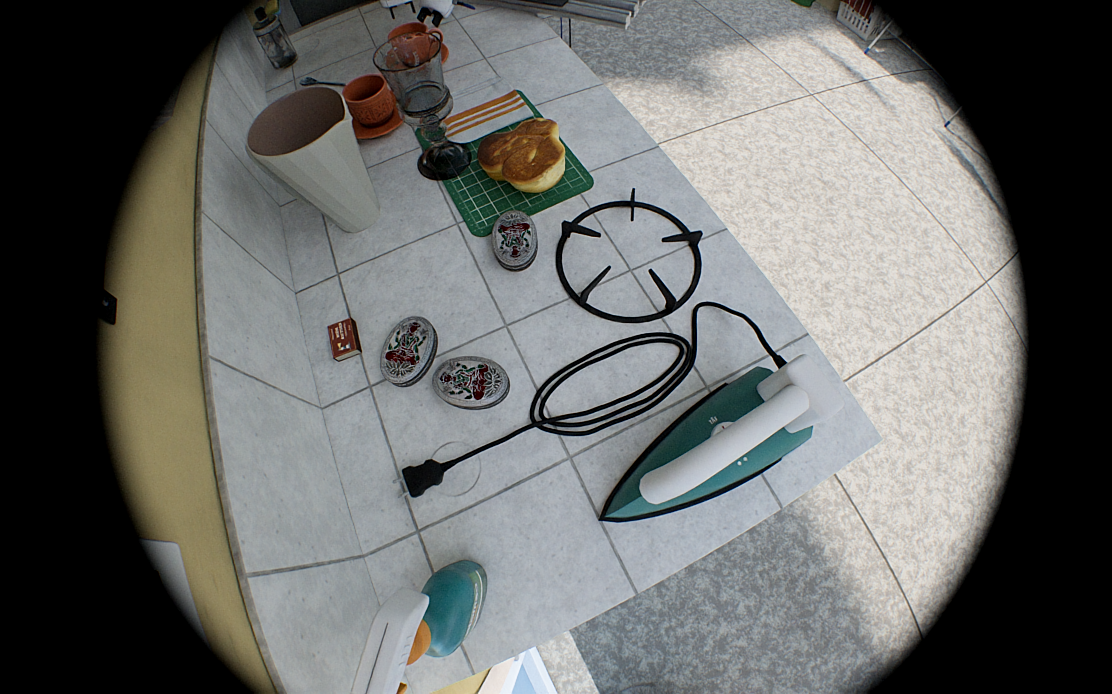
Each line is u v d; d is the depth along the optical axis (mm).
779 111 1856
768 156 1736
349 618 366
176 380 299
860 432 490
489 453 496
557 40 821
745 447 359
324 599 345
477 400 502
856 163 1720
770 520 1174
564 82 761
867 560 1111
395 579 443
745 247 1549
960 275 1483
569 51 803
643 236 613
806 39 2123
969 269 1494
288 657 263
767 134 1791
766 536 1157
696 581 1119
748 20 2193
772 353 414
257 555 292
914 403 1290
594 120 715
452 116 722
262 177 631
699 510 464
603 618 1091
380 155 700
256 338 436
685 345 543
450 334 560
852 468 1220
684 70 1985
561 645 1066
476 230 624
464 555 452
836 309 1437
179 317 332
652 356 539
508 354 546
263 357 434
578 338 552
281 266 580
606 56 2043
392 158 696
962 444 1224
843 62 2039
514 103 730
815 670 1001
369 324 570
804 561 1123
